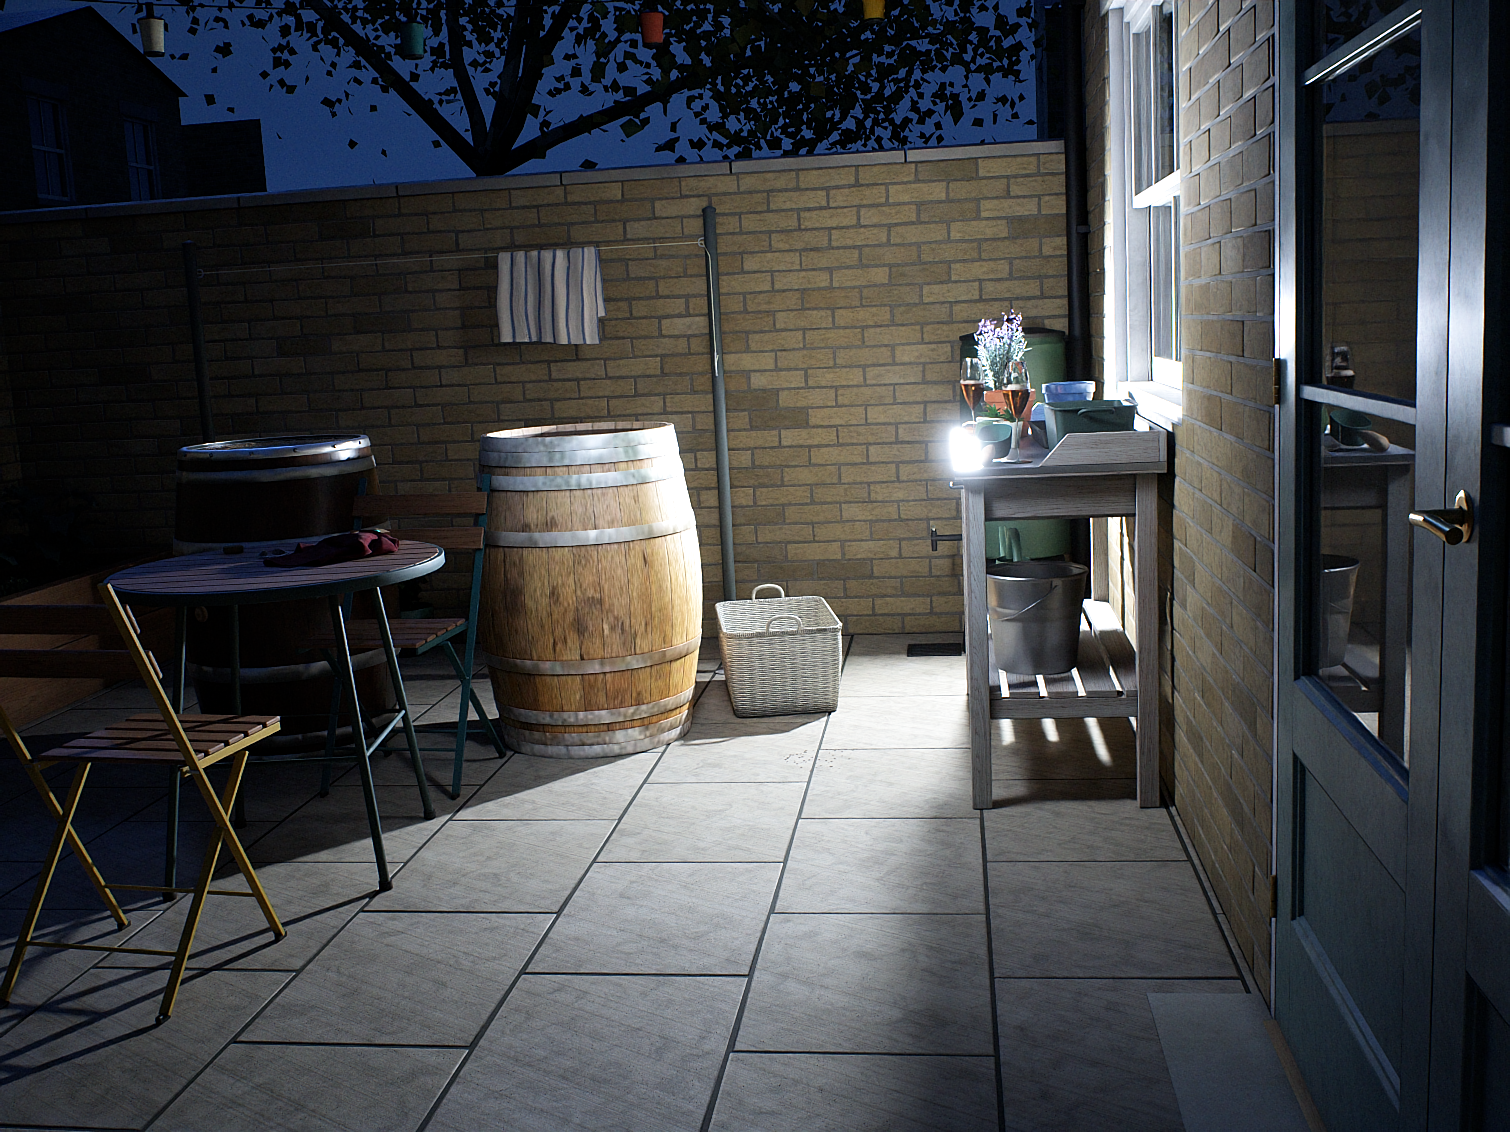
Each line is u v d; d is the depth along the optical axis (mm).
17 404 6192
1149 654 3627
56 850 3017
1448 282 1560
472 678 5480
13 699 5057
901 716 4657
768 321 5734
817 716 4709
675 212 5710
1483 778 1523
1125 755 4132
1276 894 2517
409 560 3469
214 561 3621
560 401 5890
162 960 3066
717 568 5918
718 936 3050
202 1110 2446
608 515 4241
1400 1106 1816
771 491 5840
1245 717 2745
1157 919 3017
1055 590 3775
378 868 3396
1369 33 1835
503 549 4293
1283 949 2473
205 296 6008
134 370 6100
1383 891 1927
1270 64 2357
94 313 6082
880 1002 2718
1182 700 3529
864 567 5842
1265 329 2472
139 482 6178
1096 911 3074
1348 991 2118
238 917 3279
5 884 3555
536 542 4236
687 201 5697
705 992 2798
